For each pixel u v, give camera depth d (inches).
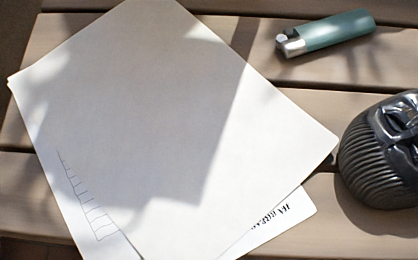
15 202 14.11
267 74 15.67
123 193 14.06
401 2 16.84
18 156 14.77
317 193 13.89
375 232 13.30
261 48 16.12
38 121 15.21
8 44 34.30
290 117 14.88
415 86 15.29
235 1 17.05
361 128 13.41
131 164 14.44
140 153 14.58
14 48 34.66
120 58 16.10
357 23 15.86
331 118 14.91
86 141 14.83
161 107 15.22
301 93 15.33
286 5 16.89
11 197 14.18
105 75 15.84
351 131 13.59
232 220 13.60
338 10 16.73
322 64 15.77
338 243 13.22
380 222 13.42
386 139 12.92
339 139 14.59
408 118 13.44
